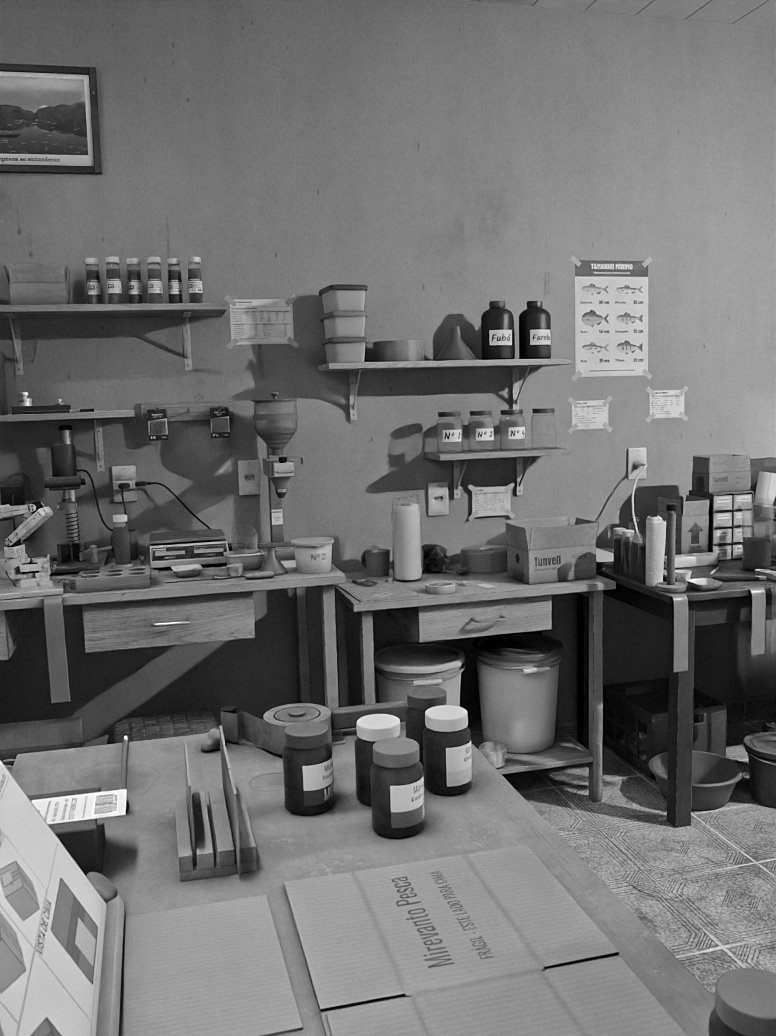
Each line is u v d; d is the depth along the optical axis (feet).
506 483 11.090
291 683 10.726
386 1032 2.616
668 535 9.137
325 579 8.551
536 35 10.537
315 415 10.428
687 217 11.266
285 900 3.382
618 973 2.850
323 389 10.416
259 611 10.534
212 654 10.459
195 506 10.218
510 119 10.578
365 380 10.521
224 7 9.676
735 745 11.531
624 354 11.270
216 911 3.302
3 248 9.429
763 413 11.849
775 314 11.725
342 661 10.582
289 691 10.731
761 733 10.192
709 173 11.271
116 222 9.669
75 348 9.717
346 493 10.622
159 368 9.951
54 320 9.633
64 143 9.429
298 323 10.260
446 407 10.795
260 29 9.792
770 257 11.613
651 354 11.361
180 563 9.099
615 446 11.387
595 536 9.817
